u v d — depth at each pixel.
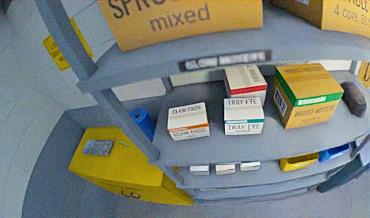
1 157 0.435
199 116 0.518
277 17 0.260
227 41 0.214
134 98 0.935
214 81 0.760
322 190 0.959
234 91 0.520
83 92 0.282
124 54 0.294
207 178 0.783
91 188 1.268
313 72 0.409
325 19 0.170
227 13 0.220
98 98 0.306
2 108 0.517
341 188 0.911
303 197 1.100
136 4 0.224
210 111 0.626
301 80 0.401
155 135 0.610
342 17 0.150
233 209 1.285
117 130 1.151
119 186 0.984
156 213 1.432
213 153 0.491
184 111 0.553
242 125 0.472
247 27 0.233
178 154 0.522
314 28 0.196
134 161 0.908
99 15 0.552
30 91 0.792
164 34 0.265
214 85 0.738
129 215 1.456
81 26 0.587
